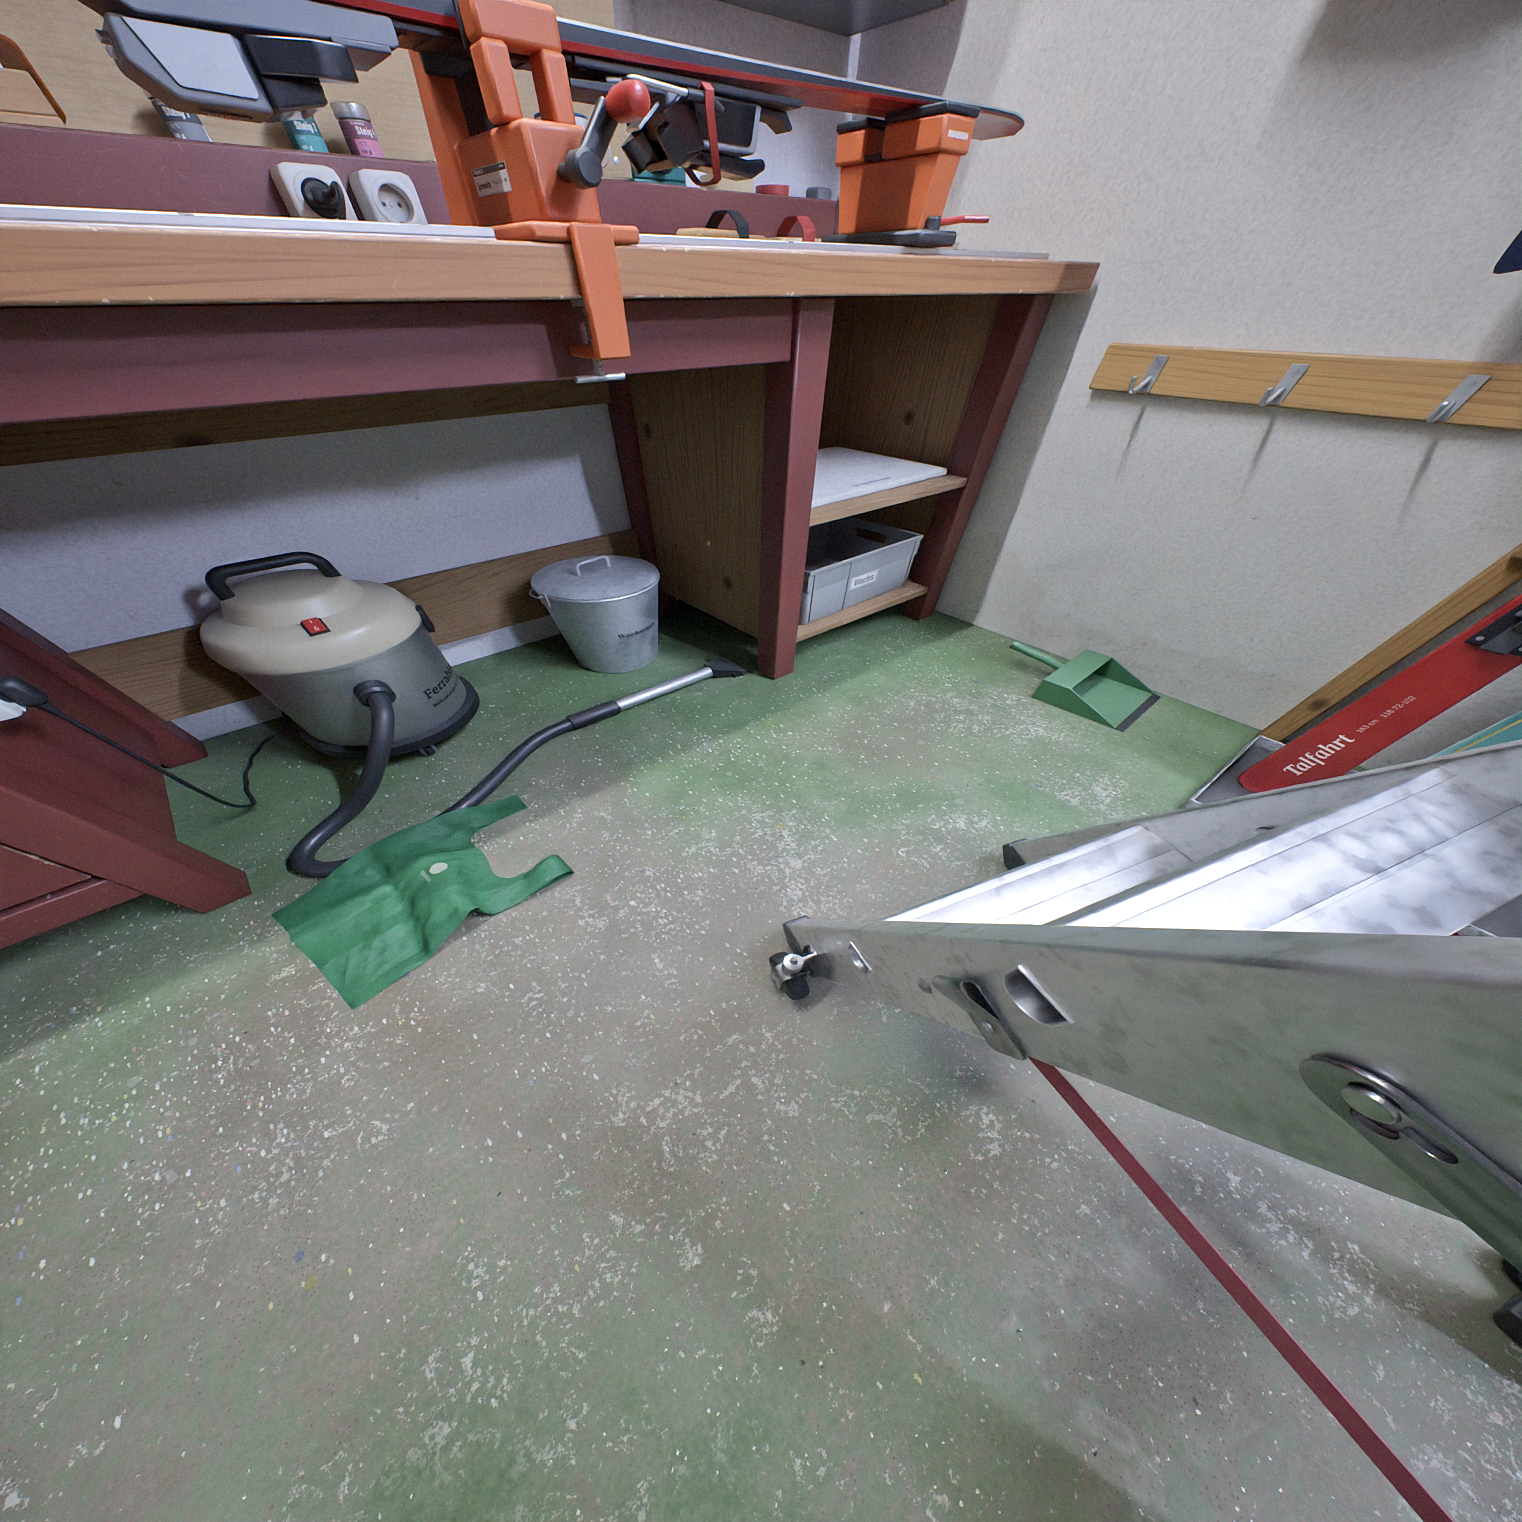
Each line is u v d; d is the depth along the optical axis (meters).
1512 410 0.696
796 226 0.994
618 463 1.231
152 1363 0.475
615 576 1.146
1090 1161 0.584
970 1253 0.528
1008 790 1.014
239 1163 0.583
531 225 0.458
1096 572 1.197
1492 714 0.889
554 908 0.822
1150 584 1.135
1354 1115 0.147
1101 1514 0.416
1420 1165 0.137
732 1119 0.614
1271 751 1.083
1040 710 1.205
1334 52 0.648
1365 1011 0.137
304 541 0.990
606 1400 0.459
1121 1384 0.465
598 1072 0.651
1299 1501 0.420
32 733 0.700
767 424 0.841
